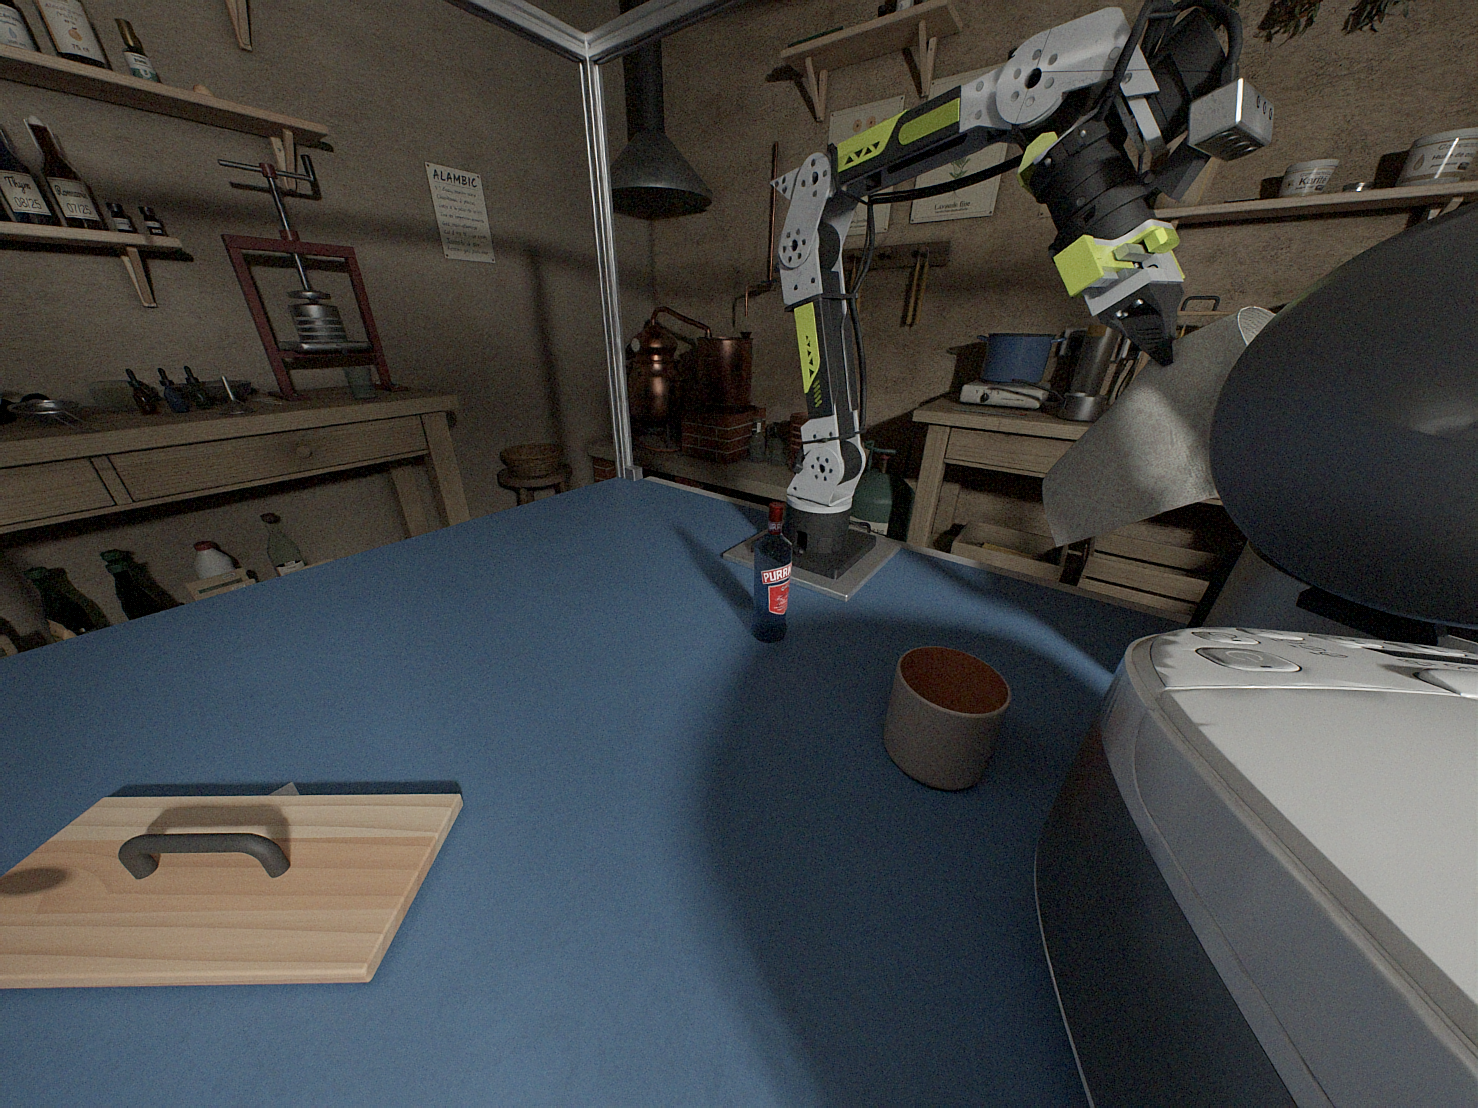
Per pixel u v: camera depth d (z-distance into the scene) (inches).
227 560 57.94
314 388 65.77
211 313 56.48
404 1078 8.84
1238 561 16.13
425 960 10.47
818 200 20.74
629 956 10.56
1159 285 14.71
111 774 14.65
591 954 10.59
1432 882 4.29
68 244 47.48
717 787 14.41
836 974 10.30
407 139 66.67
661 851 12.66
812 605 23.72
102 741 15.79
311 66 57.64
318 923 10.46
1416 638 11.37
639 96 79.11
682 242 100.12
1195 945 5.70
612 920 11.20
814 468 25.27
